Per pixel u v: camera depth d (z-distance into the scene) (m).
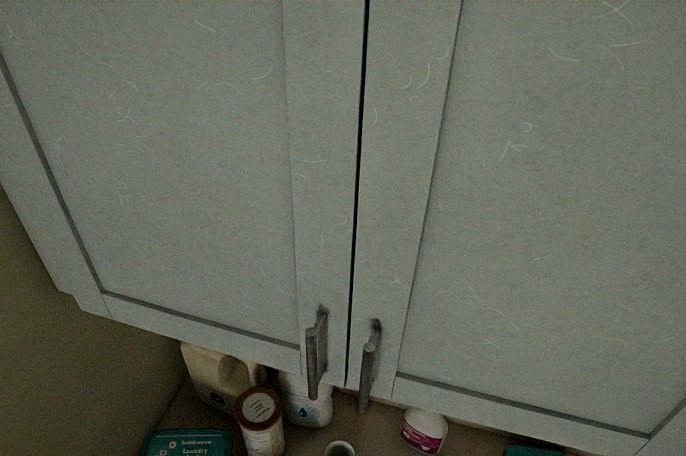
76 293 0.675
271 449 1.015
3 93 0.457
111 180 0.506
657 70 0.289
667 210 0.346
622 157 0.331
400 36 0.316
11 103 0.463
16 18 0.404
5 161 0.527
